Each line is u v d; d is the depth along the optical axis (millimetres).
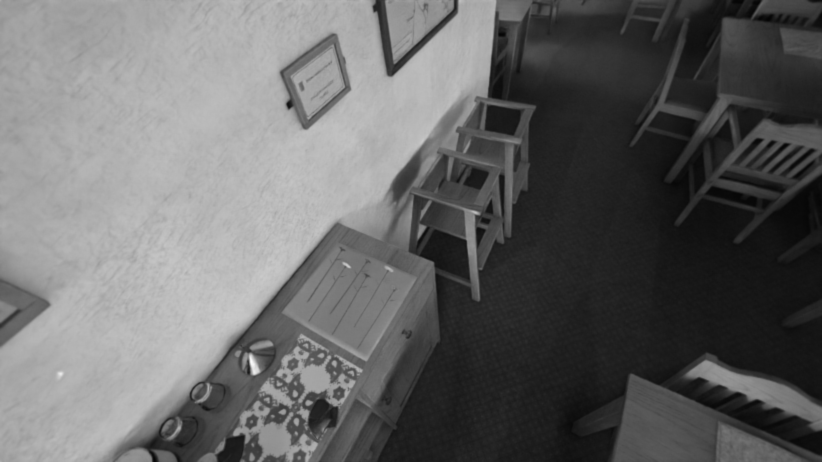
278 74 928
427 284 1285
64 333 689
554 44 3928
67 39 550
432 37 1544
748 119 2870
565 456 1583
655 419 1016
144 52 648
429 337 1691
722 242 2185
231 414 1003
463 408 1744
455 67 1949
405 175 1859
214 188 877
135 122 675
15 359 631
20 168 553
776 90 1906
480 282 2167
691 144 2243
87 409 779
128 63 632
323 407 985
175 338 926
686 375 1089
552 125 3047
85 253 675
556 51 3828
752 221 2053
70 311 686
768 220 2252
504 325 1986
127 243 739
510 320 2000
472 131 1896
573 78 3470
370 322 1139
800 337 1798
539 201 2527
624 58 3616
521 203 2530
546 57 3767
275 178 1050
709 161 2072
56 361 692
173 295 878
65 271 655
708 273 2066
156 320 857
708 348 1809
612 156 2743
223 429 980
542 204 2507
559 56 3756
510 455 1605
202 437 972
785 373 1703
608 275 2118
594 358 1832
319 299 1208
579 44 3879
